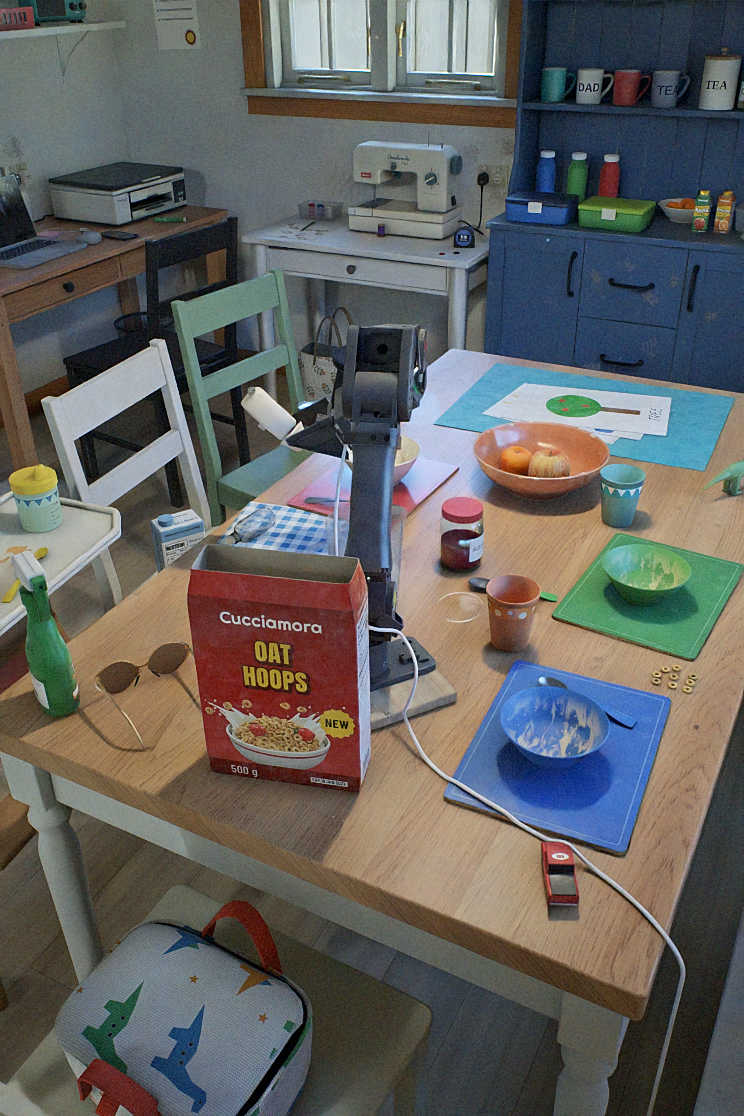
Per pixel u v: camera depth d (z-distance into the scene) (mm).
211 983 1125
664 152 3227
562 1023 1036
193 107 3999
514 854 1082
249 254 4210
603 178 3237
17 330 3933
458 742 1238
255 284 2540
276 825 1125
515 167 3286
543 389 2223
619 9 3092
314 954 1325
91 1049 1066
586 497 1790
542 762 1158
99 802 1316
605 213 3068
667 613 1461
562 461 1734
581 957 970
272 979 1138
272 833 1115
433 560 1613
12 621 1442
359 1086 1169
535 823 1112
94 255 3381
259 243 3562
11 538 1649
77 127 3962
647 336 3169
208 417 2484
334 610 1031
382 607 1256
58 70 3810
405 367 1248
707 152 3167
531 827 1114
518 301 3327
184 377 3238
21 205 3486
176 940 1180
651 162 3260
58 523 1677
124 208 3716
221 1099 1015
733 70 2897
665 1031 1701
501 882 1050
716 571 1557
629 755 1204
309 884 1174
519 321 3360
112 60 4044
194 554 1643
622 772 1179
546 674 1342
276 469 2590
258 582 1039
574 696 1231
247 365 2570
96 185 3668
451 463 1920
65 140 3923
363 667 1101
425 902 1029
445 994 1769
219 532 1705
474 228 3524
